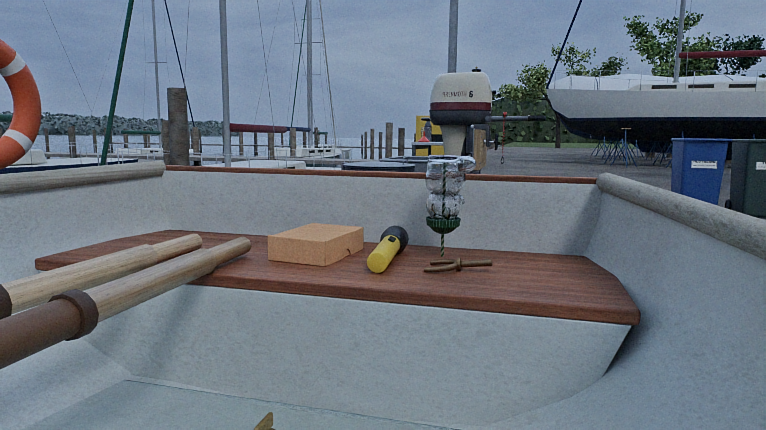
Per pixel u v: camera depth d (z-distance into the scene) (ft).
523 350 2.439
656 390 2.034
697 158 19.809
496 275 2.842
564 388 2.417
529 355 2.435
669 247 2.387
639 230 2.728
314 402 2.758
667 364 2.065
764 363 1.591
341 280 2.705
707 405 1.749
